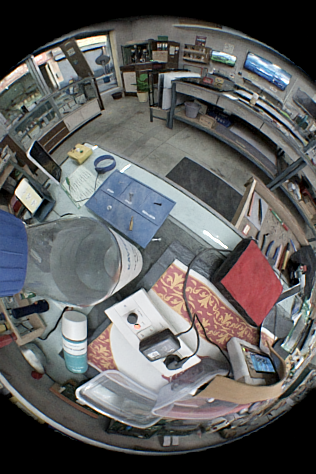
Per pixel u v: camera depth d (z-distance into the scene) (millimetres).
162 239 302
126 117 1519
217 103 722
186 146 1337
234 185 1223
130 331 205
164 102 1049
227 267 238
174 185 331
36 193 255
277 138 598
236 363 146
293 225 354
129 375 208
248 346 201
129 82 1358
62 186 339
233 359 162
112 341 235
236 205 1170
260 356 166
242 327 237
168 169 1253
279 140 597
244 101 600
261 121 587
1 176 476
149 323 210
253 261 222
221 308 252
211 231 306
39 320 229
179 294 262
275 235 378
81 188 335
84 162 358
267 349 188
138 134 1393
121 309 215
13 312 130
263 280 218
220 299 257
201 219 313
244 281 216
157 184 333
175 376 207
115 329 243
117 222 297
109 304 270
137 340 201
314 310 255
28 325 236
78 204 324
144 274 286
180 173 1240
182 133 1400
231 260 245
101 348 228
